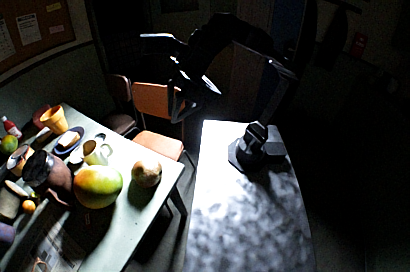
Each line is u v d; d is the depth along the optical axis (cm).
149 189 35.8
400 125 40.3
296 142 140.2
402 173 30.6
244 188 48.4
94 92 110.6
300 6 71.6
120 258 19.9
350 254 38.8
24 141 45.2
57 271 11.3
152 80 280.9
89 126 57.4
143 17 196.9
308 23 94.3
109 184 27.6
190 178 112.8
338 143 132.0
